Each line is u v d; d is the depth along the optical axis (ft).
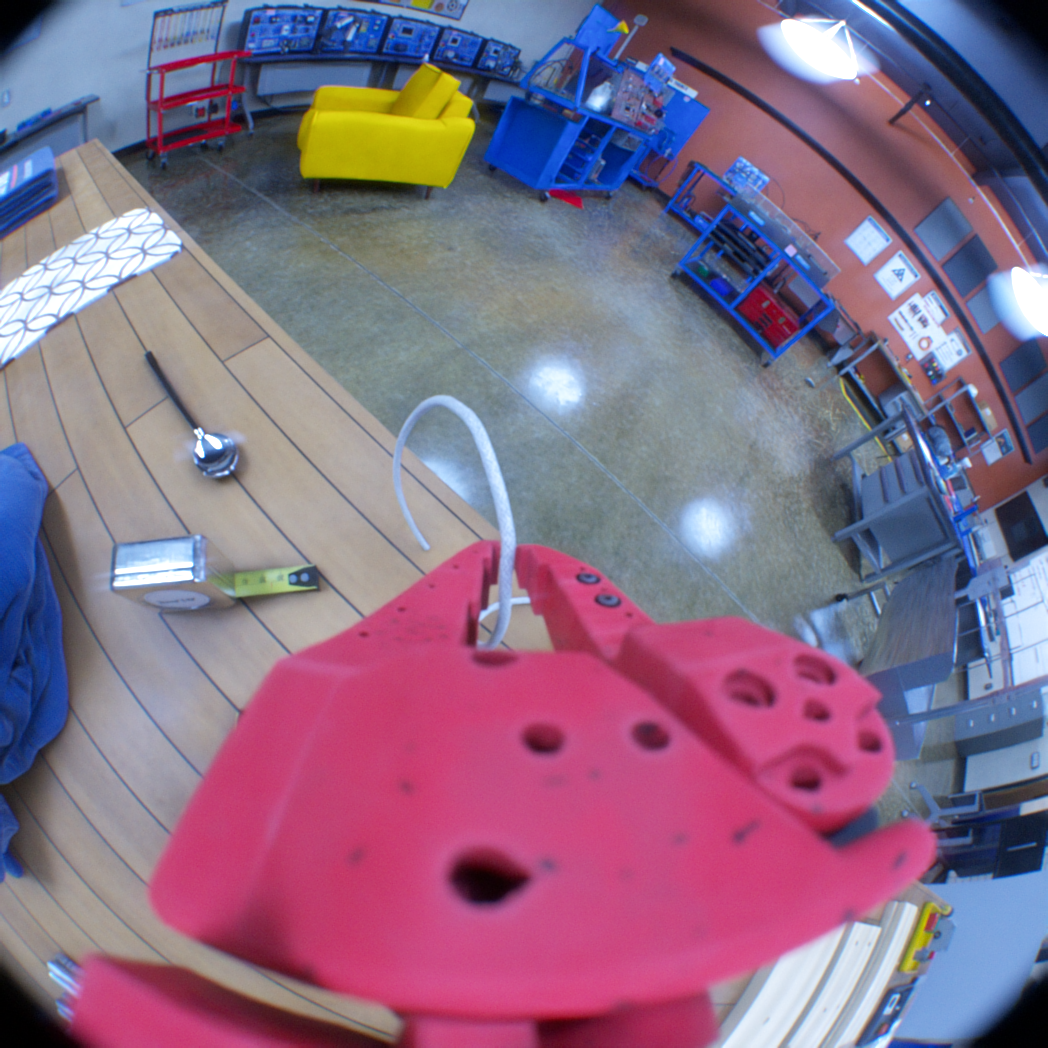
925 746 6.740
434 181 6.324
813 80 7.726
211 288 0.773
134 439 0.564
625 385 6.347
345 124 4.461
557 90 6.631
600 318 7.048
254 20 3.022
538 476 4.763
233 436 0.670
